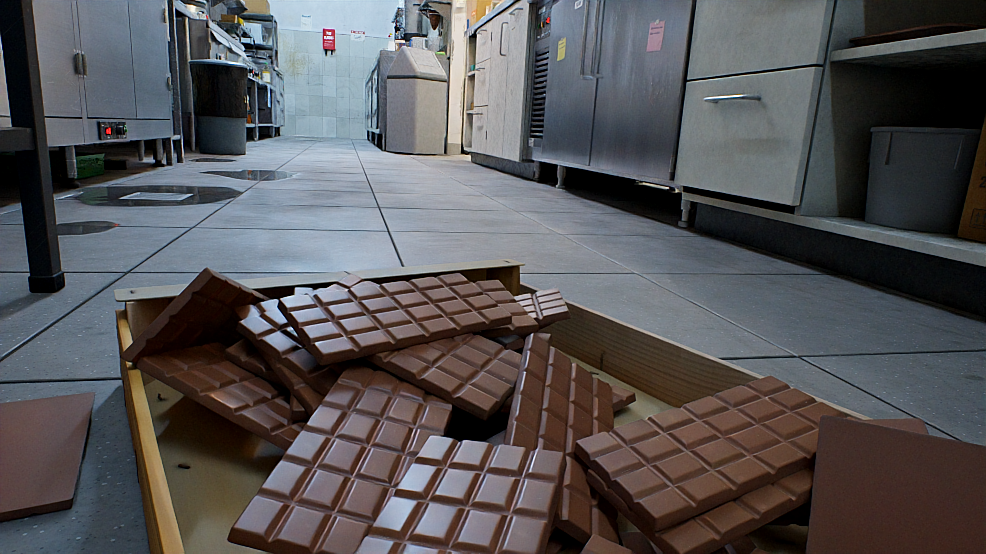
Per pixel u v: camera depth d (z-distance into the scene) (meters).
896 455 0.317
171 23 2.762
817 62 1.121
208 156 3.479
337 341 0.402
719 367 0.483
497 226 1.510
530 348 0.439
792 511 0.346
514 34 3.109
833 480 0.322
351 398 0.375
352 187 2.236
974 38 0.863
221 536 0.331
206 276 0.404
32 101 0.716
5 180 1.871
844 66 1.131
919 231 1.046
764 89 1.258
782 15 1.206
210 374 0.413
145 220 1.319
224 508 0.355
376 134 6.705
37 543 0.328
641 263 1.159
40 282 0.761
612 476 0.338
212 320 0.453
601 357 0.594
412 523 0.277
